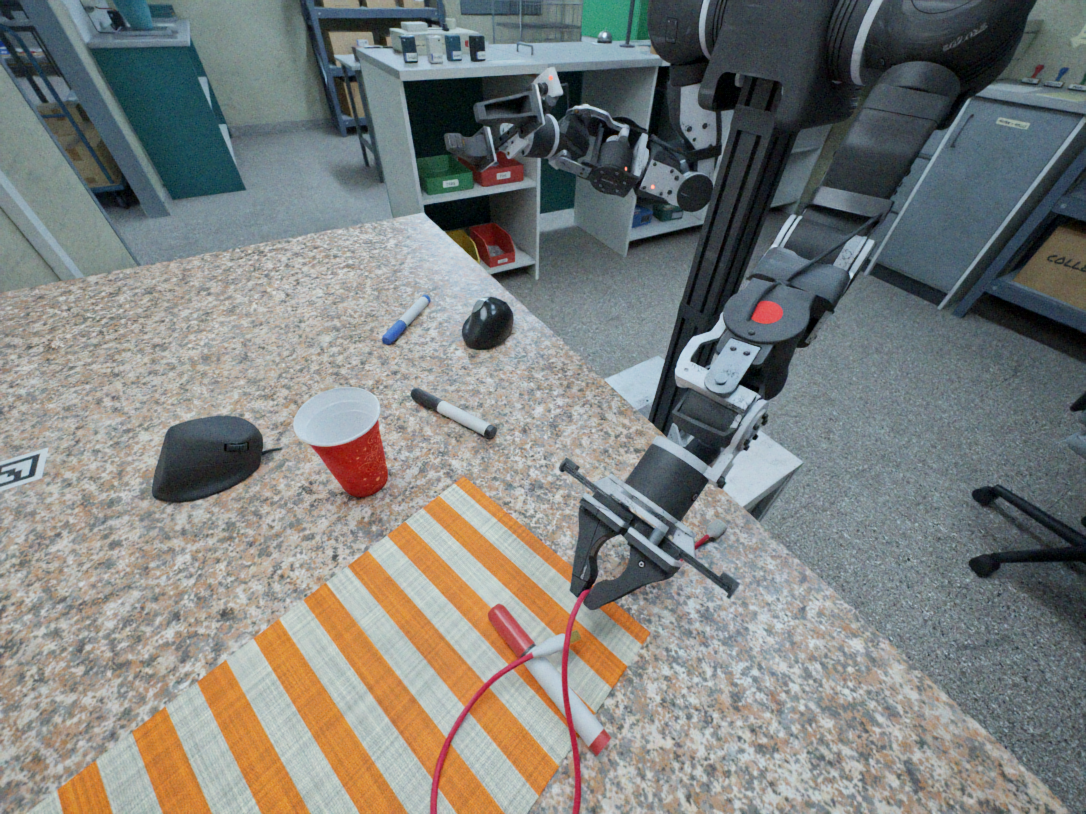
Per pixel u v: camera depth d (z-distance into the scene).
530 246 2.351
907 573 1.265
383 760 0.324
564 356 0.677
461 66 1.618
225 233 2.747
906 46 0.382
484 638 0.385
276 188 3.326
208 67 3.924
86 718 0.339
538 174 2.049
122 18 2.986
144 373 0.624
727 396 0.337
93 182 2.832
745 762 0.330
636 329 2.111
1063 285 1.951
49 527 0.452
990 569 1.236
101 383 0.607
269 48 4.037
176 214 2.935
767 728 0.345
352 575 0.422
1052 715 1.025
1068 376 1.938
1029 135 1.844
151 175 2.870
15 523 0.454
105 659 0.368
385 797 0.310
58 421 0.555
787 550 0.455
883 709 0.357
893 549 1.318
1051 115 1.776
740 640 0.391
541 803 0.311
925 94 0.379
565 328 2.102
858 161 0.407
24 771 0.316
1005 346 2.090
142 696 0.350
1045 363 2.002
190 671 0.363
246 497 0.483
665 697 0.359
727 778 0.323
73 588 0.408
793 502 1.429
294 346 0.677
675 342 0.801
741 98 0.542
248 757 0.323
